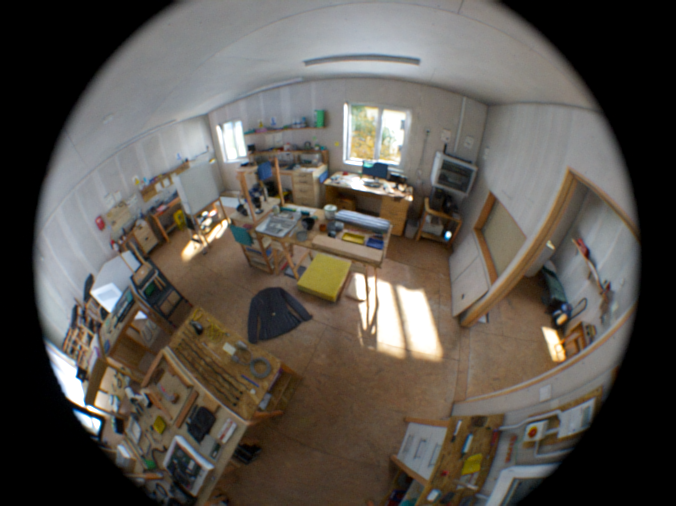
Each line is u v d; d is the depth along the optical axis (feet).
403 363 4.961
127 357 2.619
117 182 4.523
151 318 4.002
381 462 2.596
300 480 2.106
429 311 6.322
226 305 6.371
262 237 6.346
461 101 4.839
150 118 3.138
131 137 3.472
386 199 8.299
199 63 1.521
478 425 1.463
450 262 8.070
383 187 8.363
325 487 1.958
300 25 1.267
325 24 1.308
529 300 6.040
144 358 3.760
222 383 2.371
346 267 7.554
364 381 4.614
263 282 7.310
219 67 2.282
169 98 2.564
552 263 6.424
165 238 9.815
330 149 9.487
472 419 1.609
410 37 1.458
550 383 0.858
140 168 6.038
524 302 6.017
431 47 1.623
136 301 3.423
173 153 8.288
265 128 8.920
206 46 0.972
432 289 7.077
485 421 1.476
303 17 0.986
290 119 8.718
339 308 6.527
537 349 3.980
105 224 4.391
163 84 1.430
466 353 4.882
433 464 1.250
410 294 6.935
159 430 1.017
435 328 5.780
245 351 2.926
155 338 4.622
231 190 14.868
